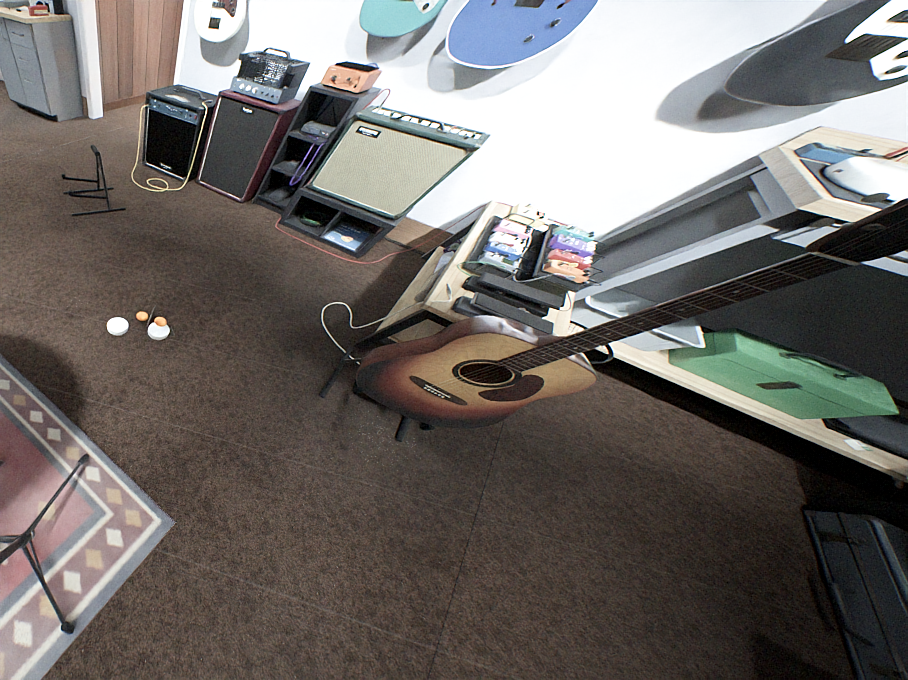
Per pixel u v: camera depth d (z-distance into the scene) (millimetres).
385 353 1011
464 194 1598
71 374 1252
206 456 1081
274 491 1023
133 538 918
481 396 874
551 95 1218
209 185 2223
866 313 1109
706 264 1260
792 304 1195
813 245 458
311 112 1680
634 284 1430
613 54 1077
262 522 966
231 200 2172
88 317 1443
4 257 1671
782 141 996
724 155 1075
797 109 949
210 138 1956
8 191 2087
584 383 717
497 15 1092
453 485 1065
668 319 578
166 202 2109
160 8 2749
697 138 1085
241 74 1635
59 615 771
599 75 1122
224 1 1570
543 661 806
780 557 983
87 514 950
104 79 2875
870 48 783
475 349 809
